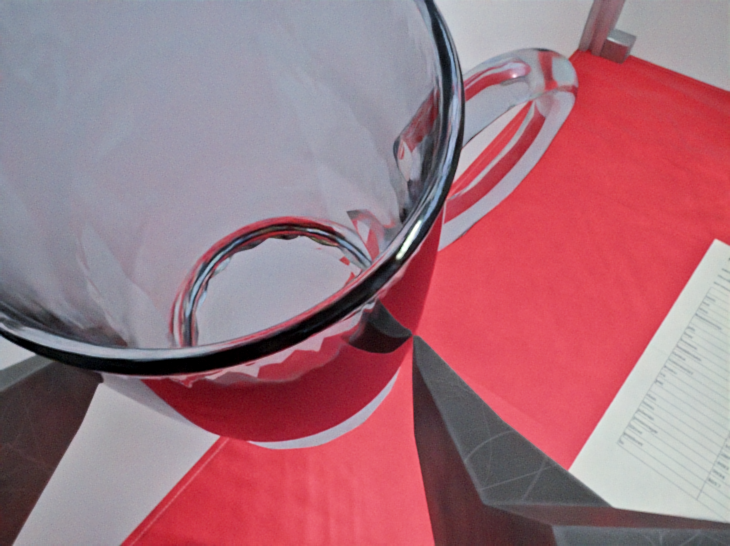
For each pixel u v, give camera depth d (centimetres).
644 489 38.7
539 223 53.0
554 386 43.3
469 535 7.5
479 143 56.6
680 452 40.1
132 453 32.5
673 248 51.0
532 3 48.4
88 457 29.1
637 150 58.7
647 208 53.9
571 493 7.0
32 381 10.4
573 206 54.2
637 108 62.7
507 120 60.6
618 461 39.8
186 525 37.8
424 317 47.2
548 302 47.8
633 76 66.2
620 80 65.7
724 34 60.6
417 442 11.1
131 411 30.2
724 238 51.6
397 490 39.0
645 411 42.0
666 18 63.3
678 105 62.9
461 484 7.8
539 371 44.1
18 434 10.1
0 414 9.7
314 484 39.3
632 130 60.5
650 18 64.4
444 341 45.8
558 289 48.6
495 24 44.0
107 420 28.8
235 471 39.9
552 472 7.4
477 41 42.8
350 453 40.6
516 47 50.9
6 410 9.8
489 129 57.0
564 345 45.4
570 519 5.3
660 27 64.3
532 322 46.7
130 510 35.9
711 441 40.6
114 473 32.0
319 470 39.9
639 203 54.3
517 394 43.0
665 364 44.2
